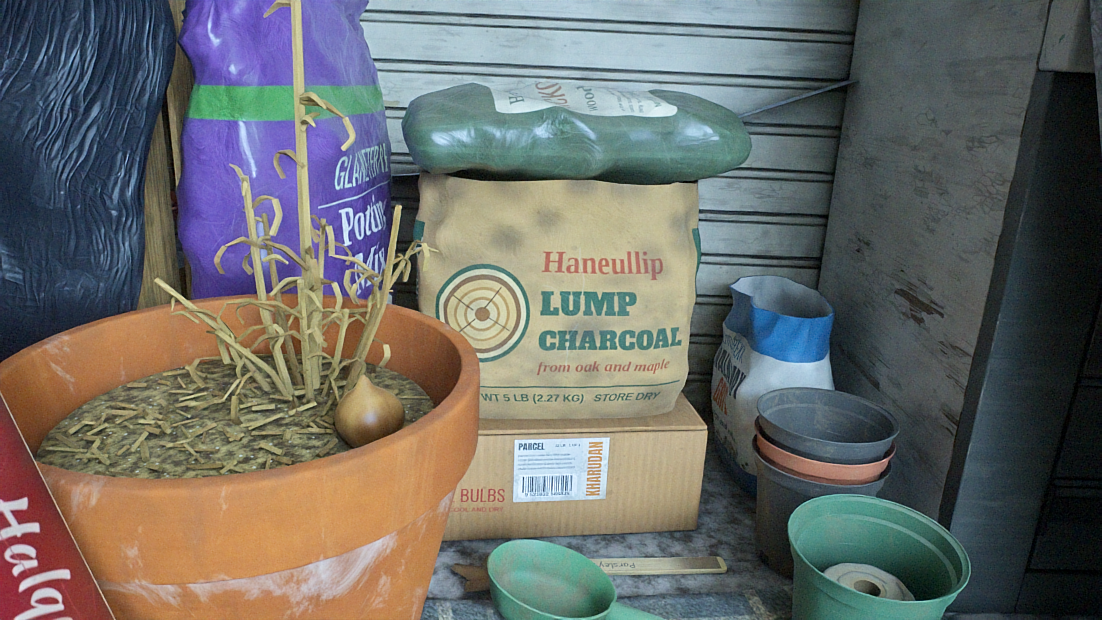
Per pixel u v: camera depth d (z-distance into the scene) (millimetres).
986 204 581
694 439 709
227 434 429
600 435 694
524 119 617
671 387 714
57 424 452
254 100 555
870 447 615
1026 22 538
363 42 740
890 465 656
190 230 579
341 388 501
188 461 407
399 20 865
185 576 332
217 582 344
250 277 584
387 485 364
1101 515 608
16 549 259
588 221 649
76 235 570
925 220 676
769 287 905
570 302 668
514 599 556
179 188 589
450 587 644
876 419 681
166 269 663
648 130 634
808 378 747
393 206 929
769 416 698
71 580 279
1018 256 545
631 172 658
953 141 633
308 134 596
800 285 861
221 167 566
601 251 660
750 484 802
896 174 736
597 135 618
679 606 617
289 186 587
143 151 591
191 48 542
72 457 407
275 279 489
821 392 714
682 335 699
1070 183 529
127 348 503
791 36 869
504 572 613
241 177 428
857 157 833
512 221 644
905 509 565
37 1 508
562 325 670
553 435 688
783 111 894
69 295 581
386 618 423
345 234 662
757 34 869
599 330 676
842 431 708
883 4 780
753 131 902
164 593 343
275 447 424
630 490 716
